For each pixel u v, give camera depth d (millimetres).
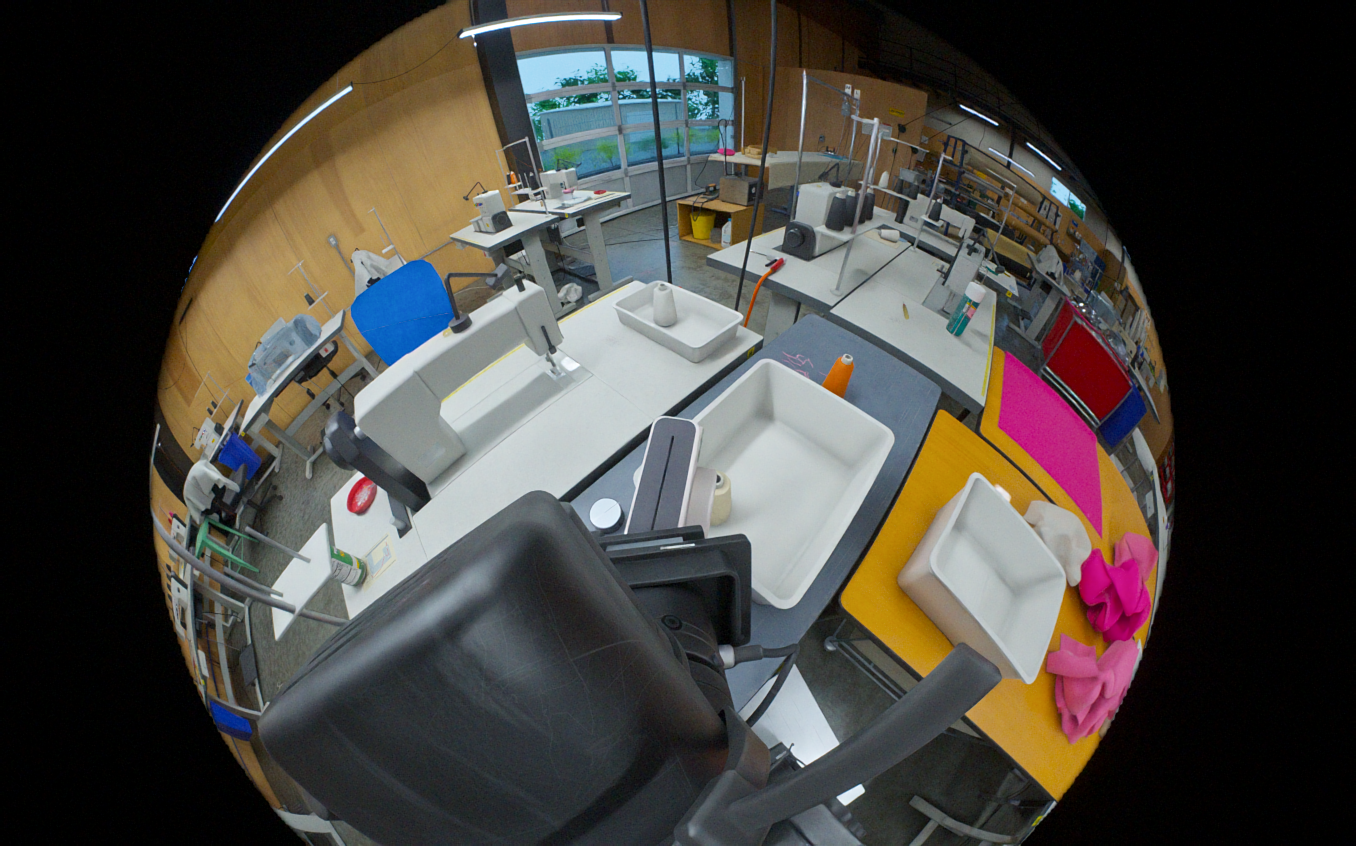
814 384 509
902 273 973
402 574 498
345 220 1575
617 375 718
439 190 2082
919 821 539
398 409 462
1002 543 389
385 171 1546
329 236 1544
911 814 572
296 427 1617
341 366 2398
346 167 1209
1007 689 295
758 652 129
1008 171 1412
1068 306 1107
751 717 121
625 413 653
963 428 586
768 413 634
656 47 1933
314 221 1318
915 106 1867
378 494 606
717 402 502
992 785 492
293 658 980
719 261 1027
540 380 739
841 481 545
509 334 554
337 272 1832
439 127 1581
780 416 613
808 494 539
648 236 3117
